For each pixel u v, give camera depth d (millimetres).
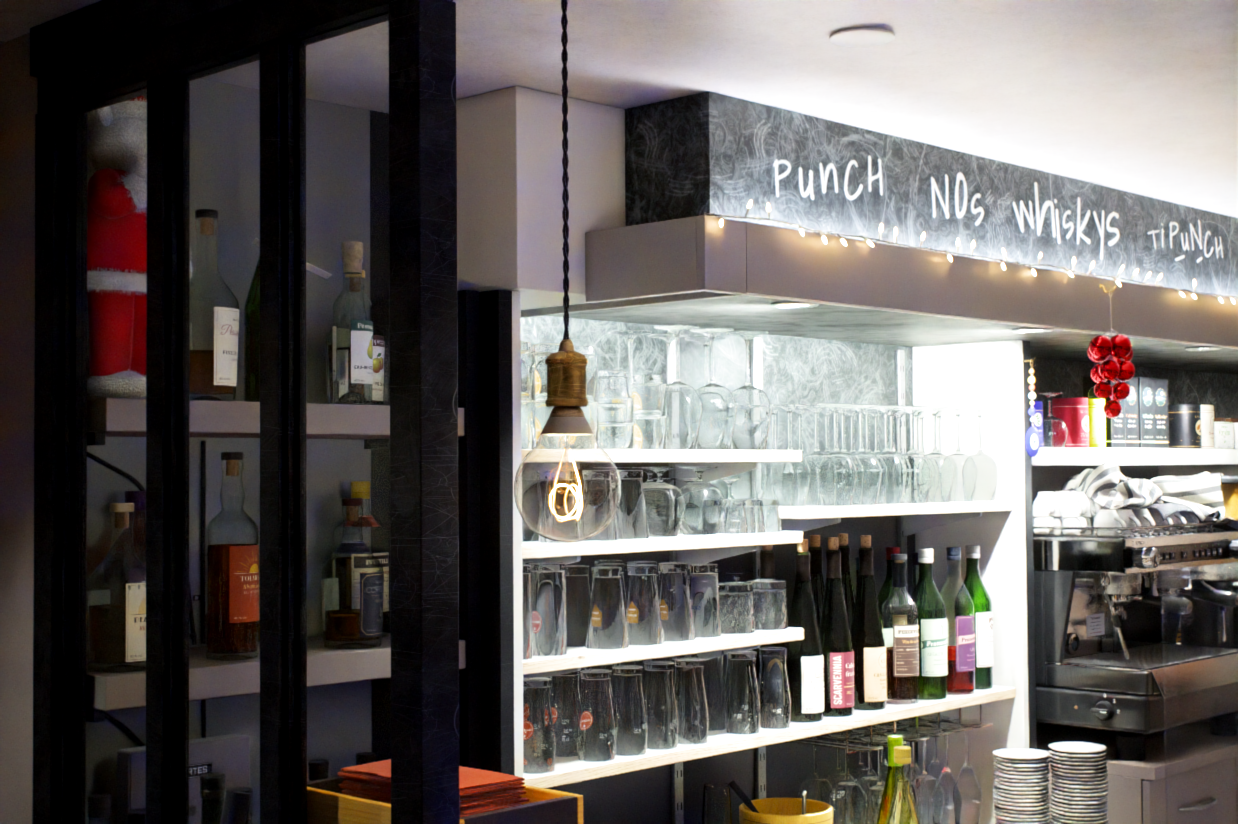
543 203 2694
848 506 3338
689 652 2981
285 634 1850
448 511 1697
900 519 3902
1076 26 2337
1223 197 3832
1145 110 2891
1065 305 3366
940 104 2830
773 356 3596
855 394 3806
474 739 2643
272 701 1851
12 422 2282
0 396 2308
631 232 2685
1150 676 3648
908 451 3950
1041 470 4386
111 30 2097
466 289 2733
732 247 2624
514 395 2670
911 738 3535
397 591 1694
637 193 2815
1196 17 2296
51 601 2189
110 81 2114
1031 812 3614
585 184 2765
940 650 3571
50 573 2191
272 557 1856
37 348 2227
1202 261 3989
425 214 1686
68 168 2215
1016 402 3779
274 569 1853
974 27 2338
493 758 2636
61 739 2191
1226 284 4081
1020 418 3778
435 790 1674
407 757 1678
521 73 2586
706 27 2326
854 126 2995
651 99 2774
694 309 3017
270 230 1871
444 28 1712
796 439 3645
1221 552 4019
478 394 2670
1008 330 3530
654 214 2788
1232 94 2773
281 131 1867
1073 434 4033
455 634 1699
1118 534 3741
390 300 1711
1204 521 4087
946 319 3259
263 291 1878
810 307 2940
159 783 2009
